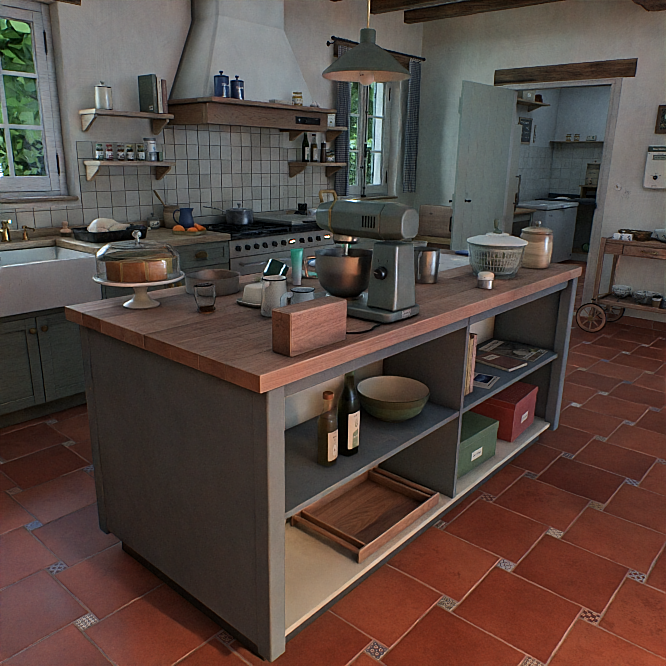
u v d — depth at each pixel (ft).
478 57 19.200
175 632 6.051
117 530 6.978
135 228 12.325
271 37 14.223
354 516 7.354
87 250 11.039
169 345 5.294
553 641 6.023
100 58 12.328
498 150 18.614
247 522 5.215
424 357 7.674
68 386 10.982
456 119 20.113
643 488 8.887
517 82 18.513
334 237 6.413
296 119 14.509
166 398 5.690
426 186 21.368
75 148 12.303
